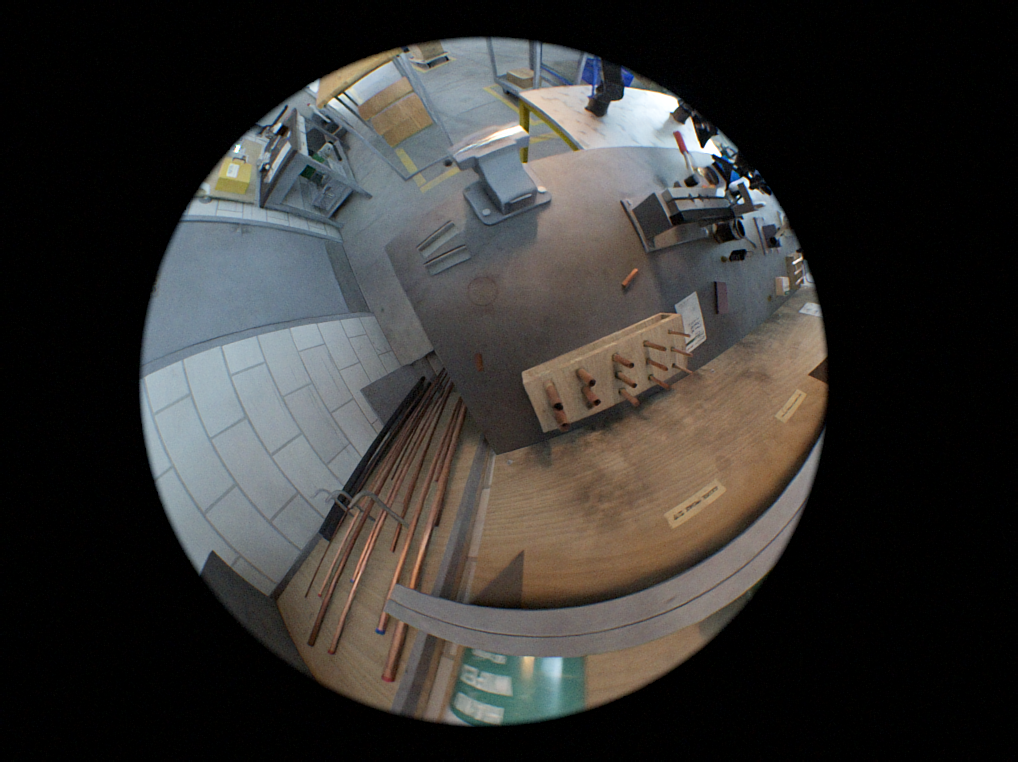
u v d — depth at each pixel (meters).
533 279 0.337
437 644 0.085
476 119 0.534
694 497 0.127
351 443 0.819
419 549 0.236
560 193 0.246
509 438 0.489
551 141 0.581
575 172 0.213
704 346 0.284
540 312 0.360
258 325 0.452
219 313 0.235
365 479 0.547
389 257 0.358
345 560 0.232
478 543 0.288
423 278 0.370
